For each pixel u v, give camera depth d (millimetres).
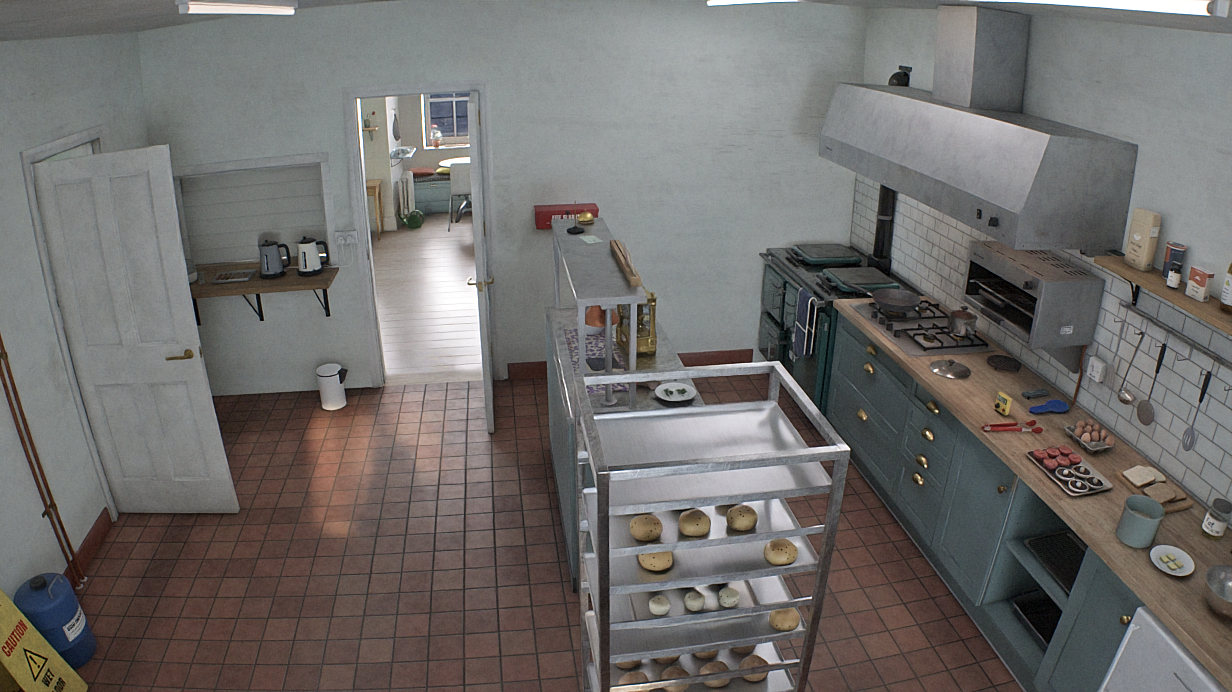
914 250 4644
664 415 2164
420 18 4503
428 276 7723
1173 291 2377
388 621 3271
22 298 3005
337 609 3319
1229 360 2288
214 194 4910
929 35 4184
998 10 3188
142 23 3350
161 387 3612
